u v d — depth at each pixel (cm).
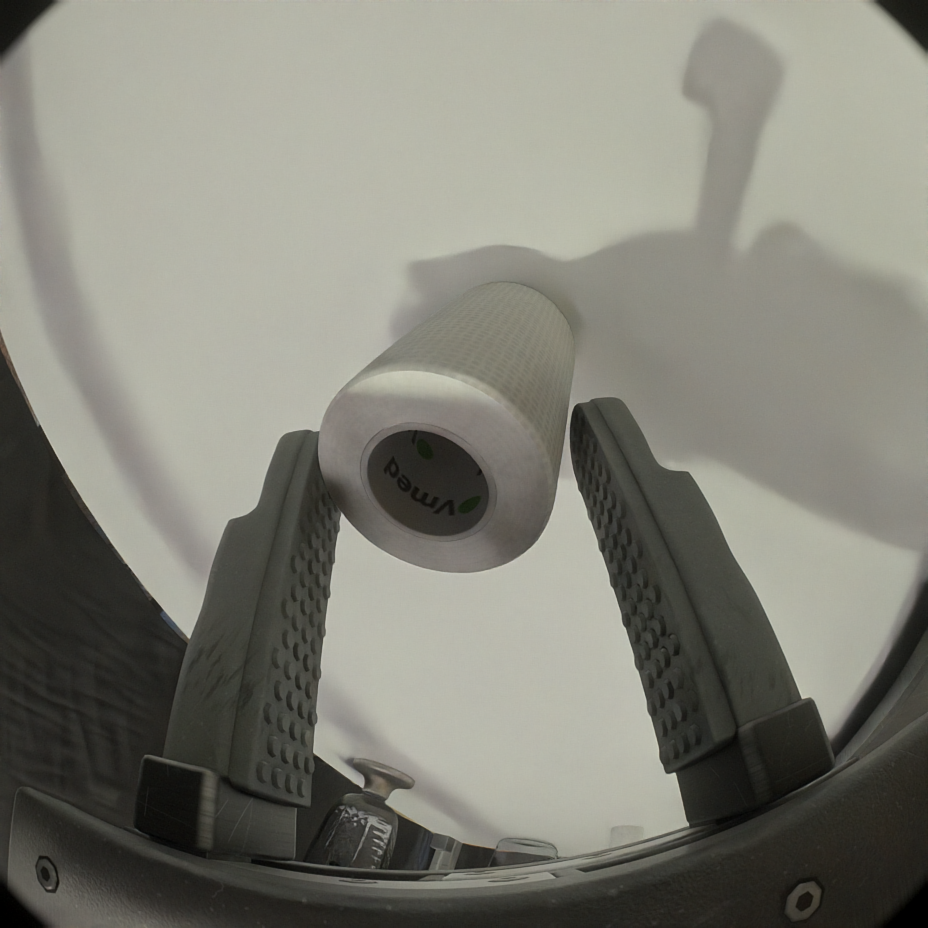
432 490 9.3
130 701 32.0
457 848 71.6
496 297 10.2
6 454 24.0
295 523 7.0
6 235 16.1
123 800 25.4
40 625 24.8
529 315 9.8
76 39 7.7
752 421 12.4
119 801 25.0
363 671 28.9
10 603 22.7
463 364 6.6
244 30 8.5
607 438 8.0
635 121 8.7
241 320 15.6
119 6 6.9
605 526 7.9
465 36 8.2
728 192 9.0
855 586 14.3
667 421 13.4
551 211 10.9
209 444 20.1
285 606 5.9
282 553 6.5
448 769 38.3
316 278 13.8
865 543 13.1
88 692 27.8
